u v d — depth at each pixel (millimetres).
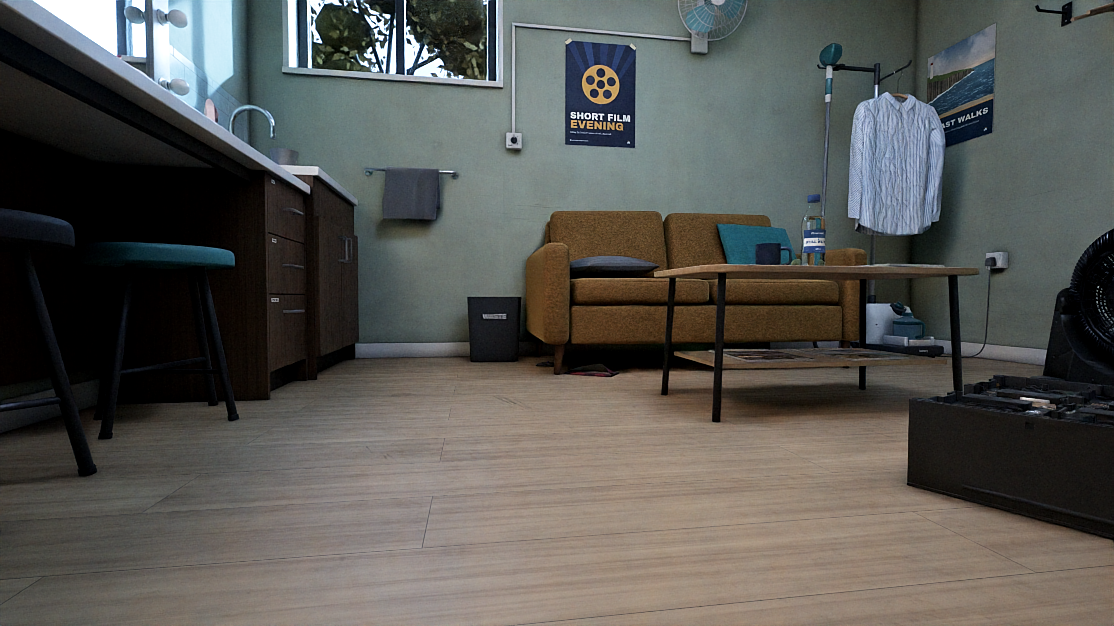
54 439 1197
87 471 956
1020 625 525
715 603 561
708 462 1040
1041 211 2562
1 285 1230
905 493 878
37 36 793
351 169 2757
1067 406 895
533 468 1001
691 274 1479
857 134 2691
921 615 541
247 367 1642
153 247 1237
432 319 2851
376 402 1622
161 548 681
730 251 2646
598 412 1488
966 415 845
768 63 3121
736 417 1430
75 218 1459
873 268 1396
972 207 2916
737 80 3093
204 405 1572
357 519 771
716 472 981
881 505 827
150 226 1583
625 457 1071
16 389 1306
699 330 2259
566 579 608
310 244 2036
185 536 715
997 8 2774
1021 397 1007
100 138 1306
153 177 1580
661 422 1371
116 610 547
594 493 875
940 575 619
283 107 2692
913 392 1814
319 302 2051
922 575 619
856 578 612
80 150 1415
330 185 2218
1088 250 1868
